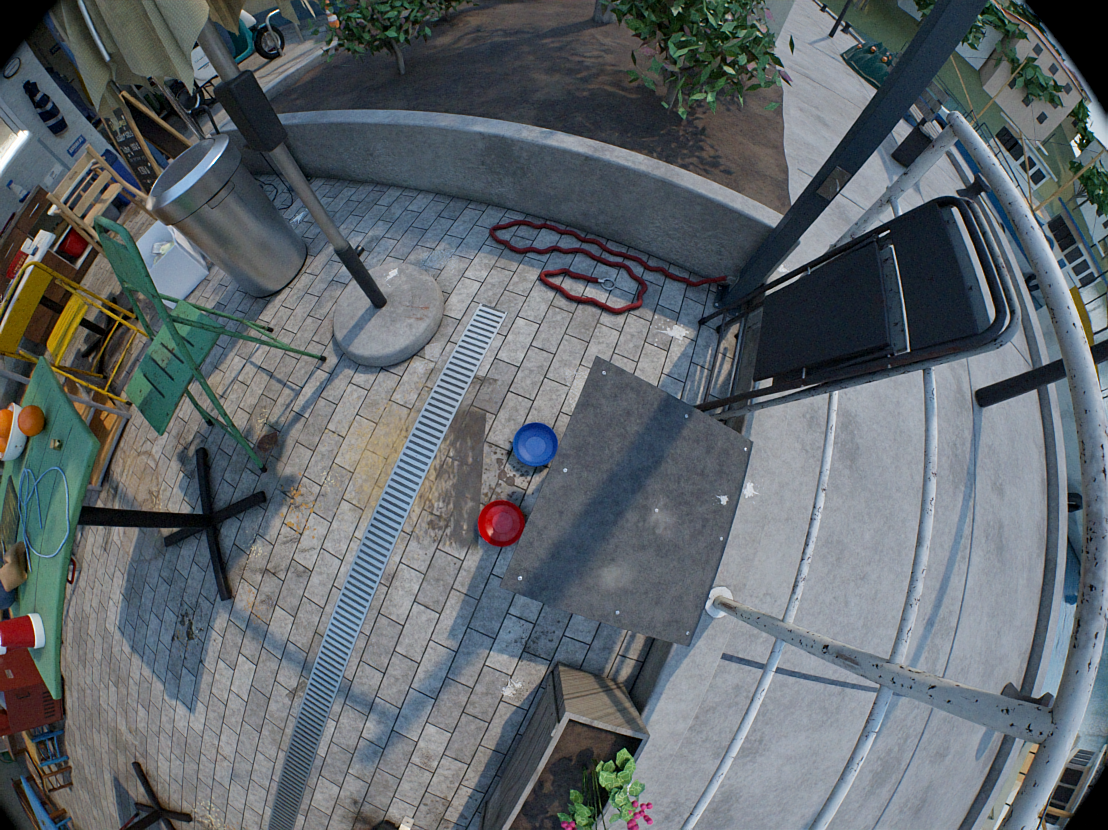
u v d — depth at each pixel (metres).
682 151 1.102
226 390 1.153
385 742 0.873
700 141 1.126
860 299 0.567
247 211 0.899
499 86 1.224
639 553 0.677
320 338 1.206
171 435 1.103
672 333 1.224
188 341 0.715
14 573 0.239
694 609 0.680
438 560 1.029
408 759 0.861
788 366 0.726
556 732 0.655
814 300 0.704
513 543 1.046
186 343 0.714
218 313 0.931
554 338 1.209
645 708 0.807
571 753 0.677
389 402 1.146
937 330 0.382
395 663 0.945
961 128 0.270
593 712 0.700
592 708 0.719
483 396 1.154
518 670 0.952
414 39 1.483
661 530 0.694
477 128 1.004
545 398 1.156
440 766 0.860
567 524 0.660
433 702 0.918
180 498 1.042
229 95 0.326
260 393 1.151
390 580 1.009
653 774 0.748
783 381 0.788
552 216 1.313
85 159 0.568
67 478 0.338
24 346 1.132
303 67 1.341
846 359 0.606
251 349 1.197
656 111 1.180
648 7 0.725
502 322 1.222
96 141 1.011
